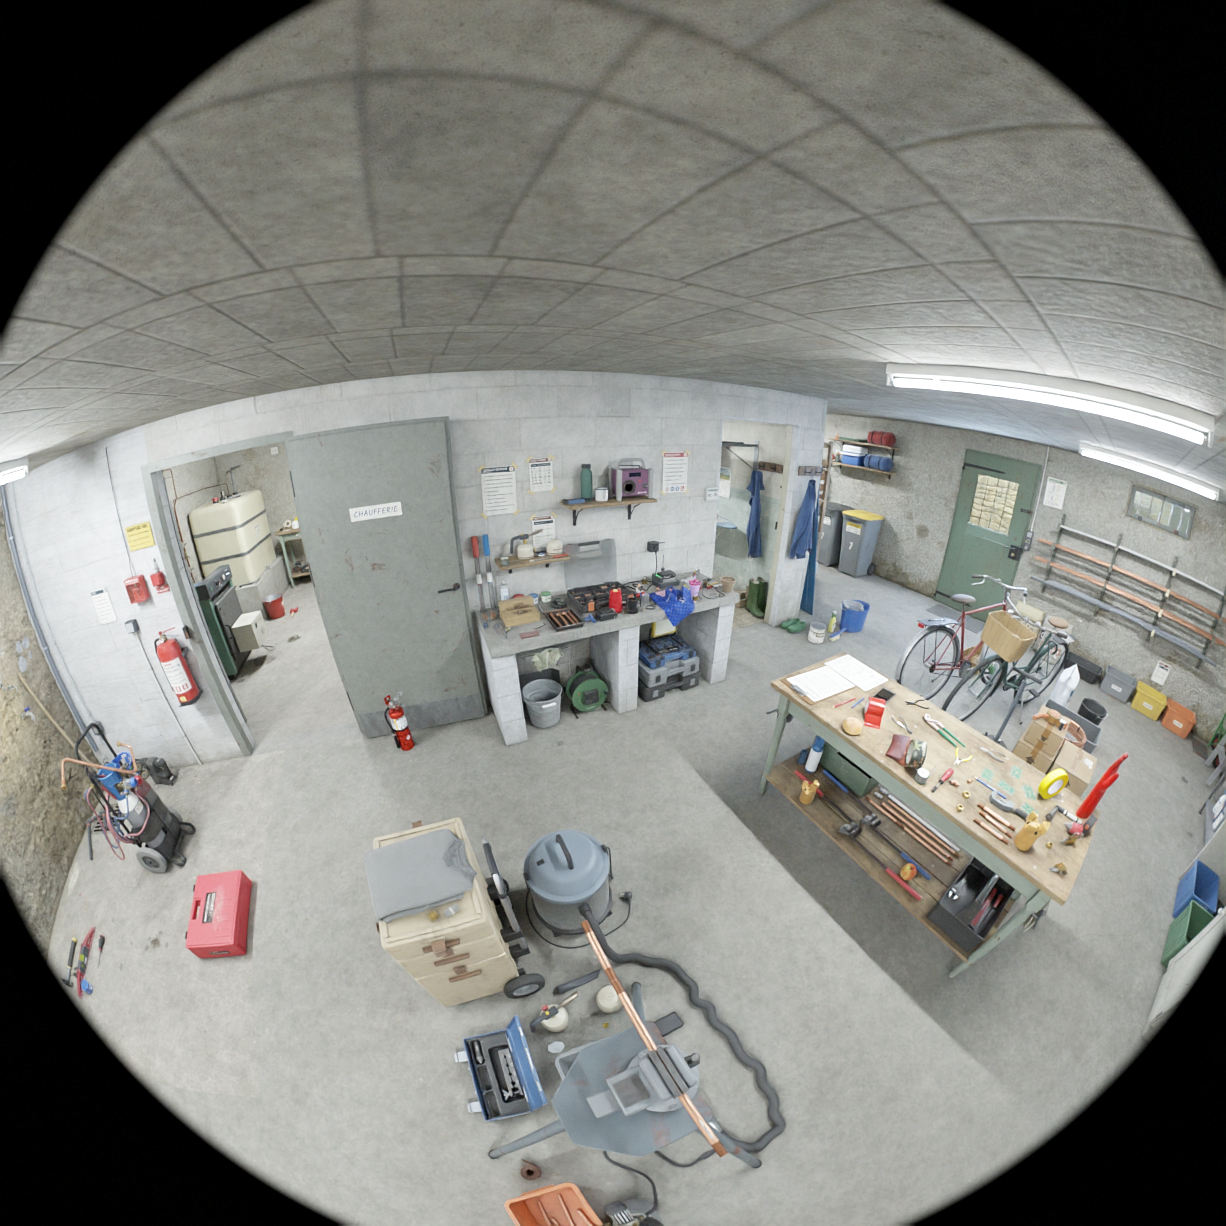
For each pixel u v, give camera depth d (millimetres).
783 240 521
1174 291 171
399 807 2138
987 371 1044
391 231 445
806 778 2167
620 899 1736
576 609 2810
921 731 1621
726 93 209
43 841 792
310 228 366
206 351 720
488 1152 667
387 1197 394
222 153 148
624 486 2752
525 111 237
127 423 1151
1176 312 205
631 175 369
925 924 1313
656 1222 358
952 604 4773
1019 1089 548
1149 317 272
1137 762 1941
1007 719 2374
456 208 417
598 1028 1183
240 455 4483
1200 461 852
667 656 3129
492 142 282
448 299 834
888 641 4001
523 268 688
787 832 2059
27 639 1080
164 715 1892
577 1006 1264
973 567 4419
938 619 2848
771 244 543
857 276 611
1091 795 988
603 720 2967
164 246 234
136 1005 586
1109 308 331
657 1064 494
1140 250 160
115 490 1367
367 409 2011
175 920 1109
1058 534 3370
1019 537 3803
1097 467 2800
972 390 1127
